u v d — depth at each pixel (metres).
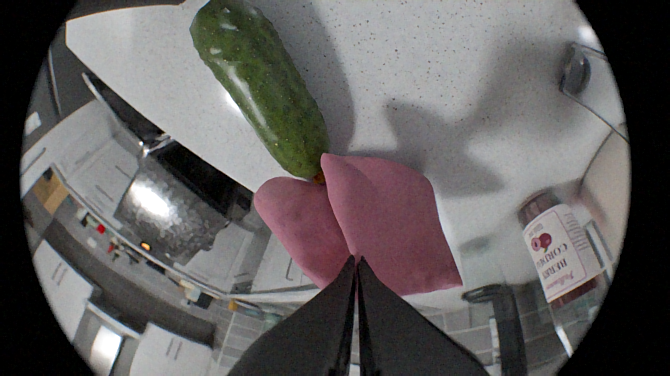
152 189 0.695
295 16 0.097
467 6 0.072
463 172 0.157
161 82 0.136
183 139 0.183
